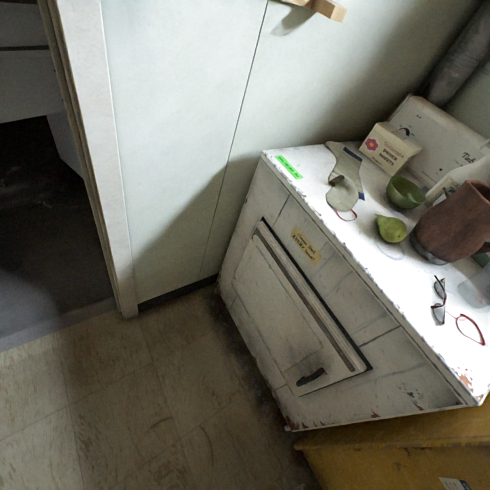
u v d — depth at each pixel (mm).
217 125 646
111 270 925
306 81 691
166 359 1127
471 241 536
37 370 979
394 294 512
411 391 515
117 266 845
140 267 939
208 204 871
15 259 1204
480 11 842
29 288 1145
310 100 753
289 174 674
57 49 415
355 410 665
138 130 548
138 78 474
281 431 1084
